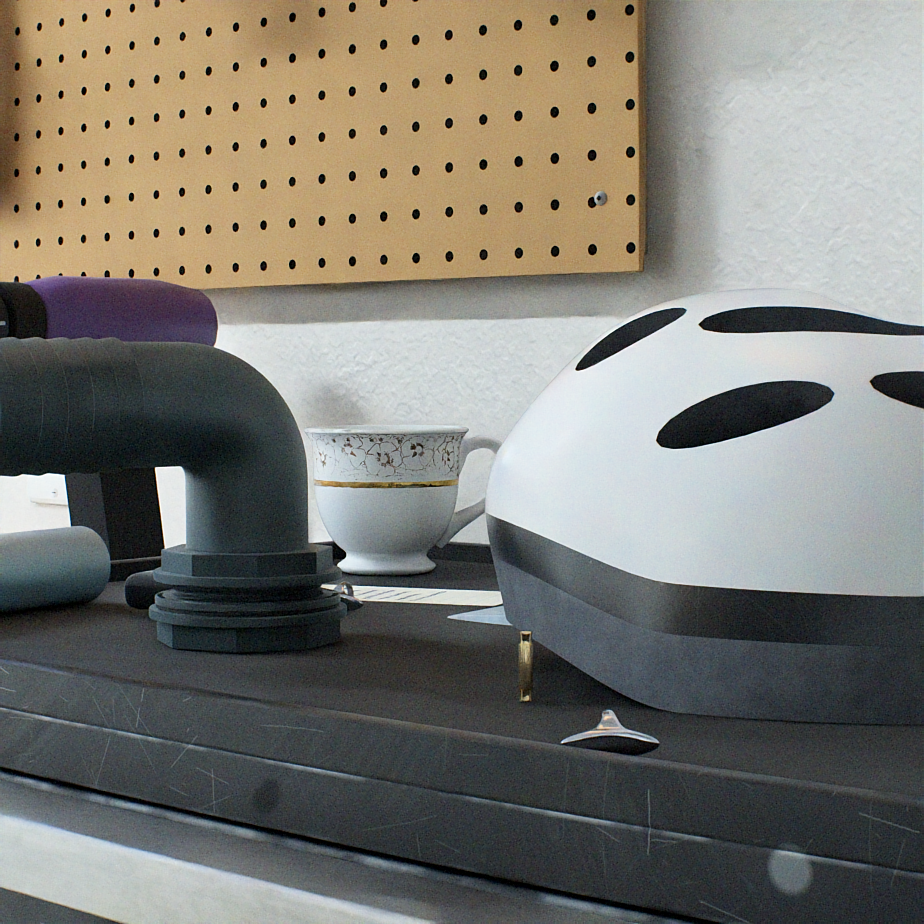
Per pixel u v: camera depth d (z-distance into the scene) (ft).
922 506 2.031
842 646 2.022
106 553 3.062
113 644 2.624
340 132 3.949
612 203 3.521
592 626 2.167
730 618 2.066
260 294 4.225
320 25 3.977
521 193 3.655
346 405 4.070
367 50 3.895
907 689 2.009
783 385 2.123
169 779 2.060
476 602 3.082
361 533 3.456
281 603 2.550
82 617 2.907
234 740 1.992
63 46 4.518
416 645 2.621
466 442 3.552
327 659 2.495
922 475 2.041
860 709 2.017
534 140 3.631
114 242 4.414
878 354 2.125
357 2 3.909
